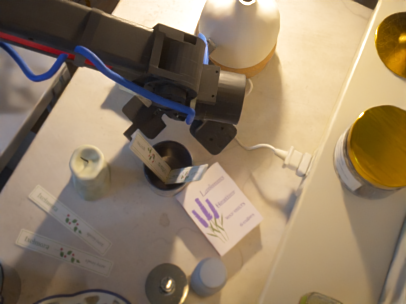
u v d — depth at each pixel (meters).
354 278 0.766
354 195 0.809
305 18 1.081
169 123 0.980
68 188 0.925
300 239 0.780
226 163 0.962
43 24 0.651
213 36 0.923
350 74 0.884
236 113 0.771
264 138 0.984
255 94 1.014
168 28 0.711
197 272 0.798
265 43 0.925
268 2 0.919
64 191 0.923
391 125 0.759
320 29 1.074
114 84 0.999
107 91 0.993
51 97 1.010
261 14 0.903
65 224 0.902
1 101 0.954
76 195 0.922
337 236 0.786
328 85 1.032
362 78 0.880
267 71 1.033
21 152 1.674
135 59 0.685
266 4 0.913
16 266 0.874
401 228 0.798
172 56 0.706
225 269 0.775
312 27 1.075
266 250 0.913
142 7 1.061
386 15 0.927
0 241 0.886
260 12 0.902
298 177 0.963
